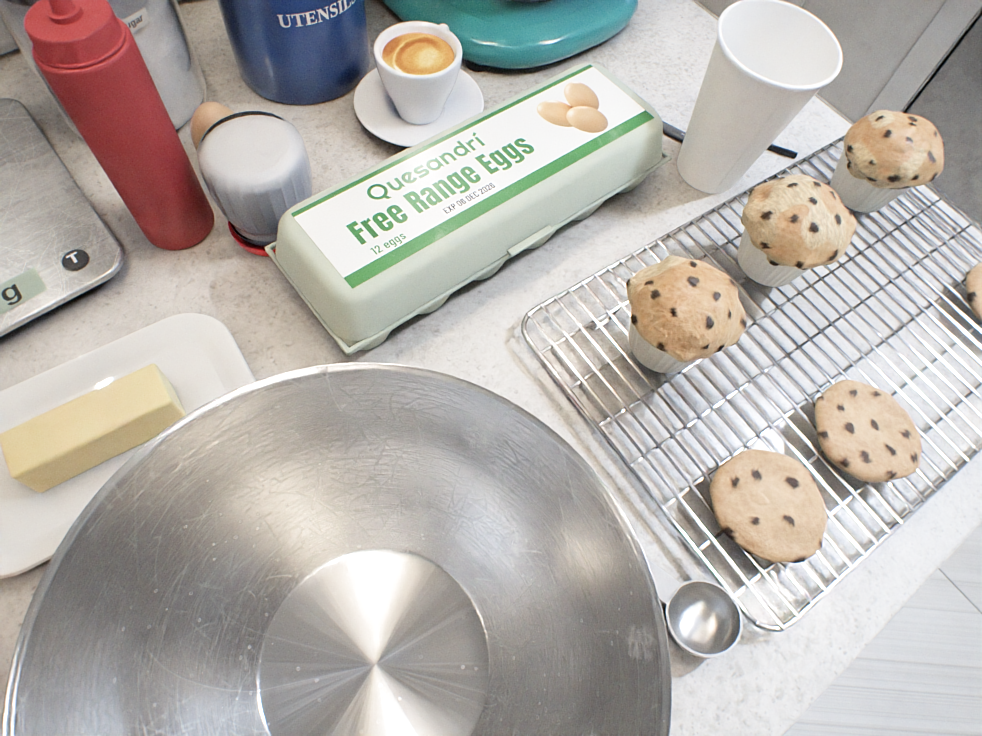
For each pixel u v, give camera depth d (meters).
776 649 0.377
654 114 0.479
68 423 0.368
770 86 0.422
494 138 0.453
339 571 0.377
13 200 0.462
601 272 0.474
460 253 0.418
